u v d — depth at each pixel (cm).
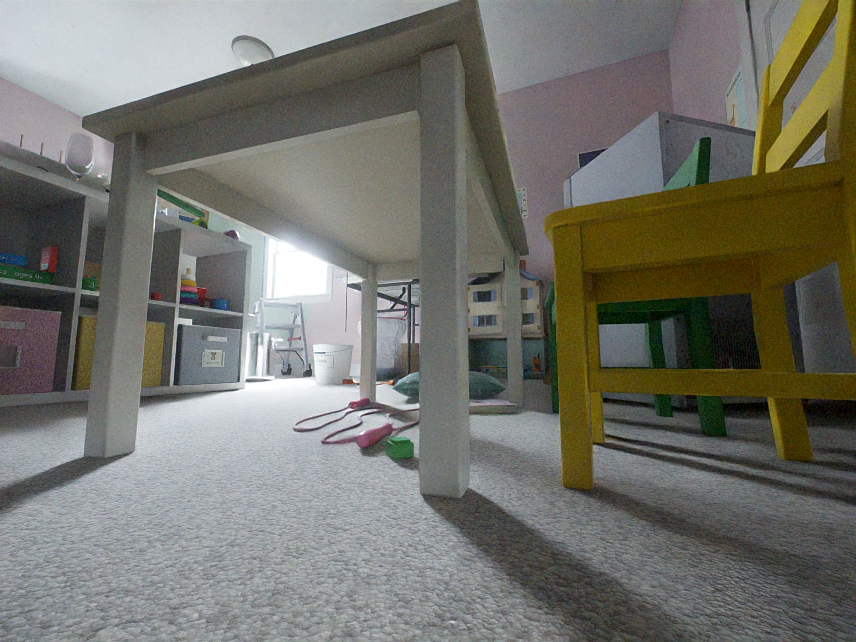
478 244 111.6
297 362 432.5
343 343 411.4
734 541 27.5
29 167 122.3
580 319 40.3
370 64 44.5
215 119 53.7
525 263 327.9
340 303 418.5
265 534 28.7
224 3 279.1
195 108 52.2
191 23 295.5
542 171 348.4
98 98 379.0
